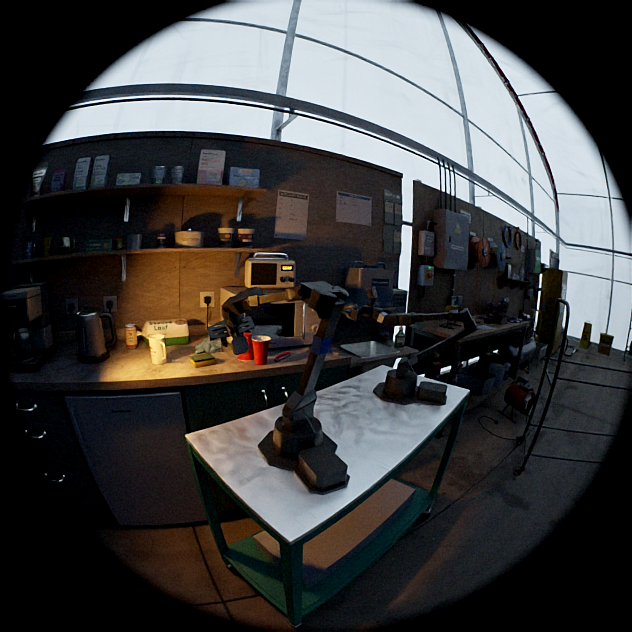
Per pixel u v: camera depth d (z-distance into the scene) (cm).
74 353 104.0
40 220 95.5
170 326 132.9
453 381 209.2
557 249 559.8
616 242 401.5
